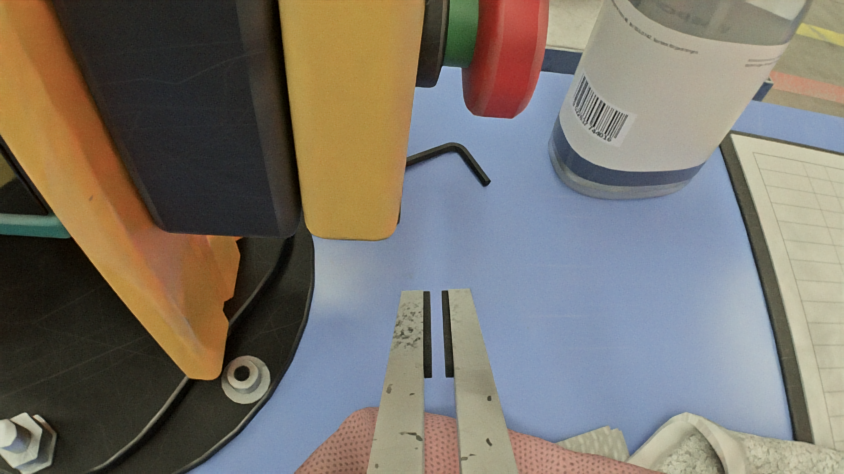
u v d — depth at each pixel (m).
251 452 0.184
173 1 0.069
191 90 0.083
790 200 0.268
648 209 0.259
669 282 0.238
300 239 0.225
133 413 0.171
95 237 0.101
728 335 0.225
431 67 0.108
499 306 0.224
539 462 0.177
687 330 0.225
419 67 0.108
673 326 0.226
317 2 0.070
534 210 0.252
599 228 0.250
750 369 0.217
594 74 0.211
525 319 0.222
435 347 0.212
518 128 0.279
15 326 0.181
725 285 0.240
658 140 0.219
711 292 0.237
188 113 0.087
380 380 0.203
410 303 0.149
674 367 0.215
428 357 0.129
